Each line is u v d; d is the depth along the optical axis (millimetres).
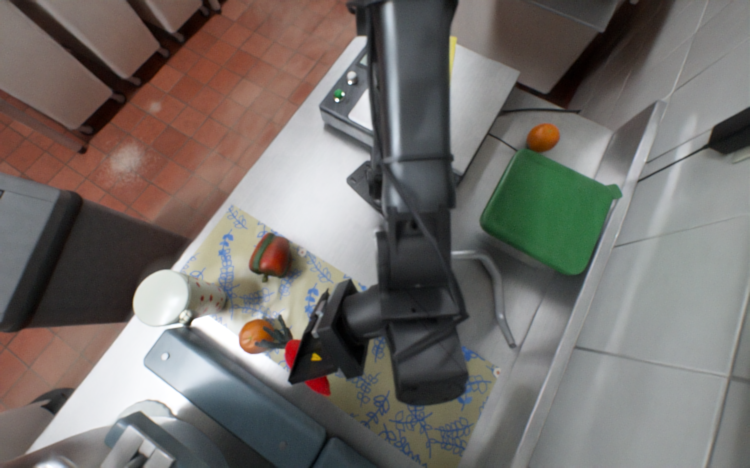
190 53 1610
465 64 589
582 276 460
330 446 442
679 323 321
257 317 535
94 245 760
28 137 1474
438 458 470
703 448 245
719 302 295
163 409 491
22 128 1490
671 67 637
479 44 1331
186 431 371
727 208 341
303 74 1558
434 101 197
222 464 371
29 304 628
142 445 266
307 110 661
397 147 203
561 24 1094
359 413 490
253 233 580
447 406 491
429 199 205
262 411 449
